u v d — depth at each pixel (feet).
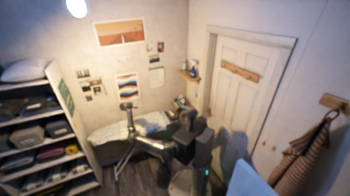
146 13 5.665
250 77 4.460
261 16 3.564
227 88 5.602
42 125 5.541
